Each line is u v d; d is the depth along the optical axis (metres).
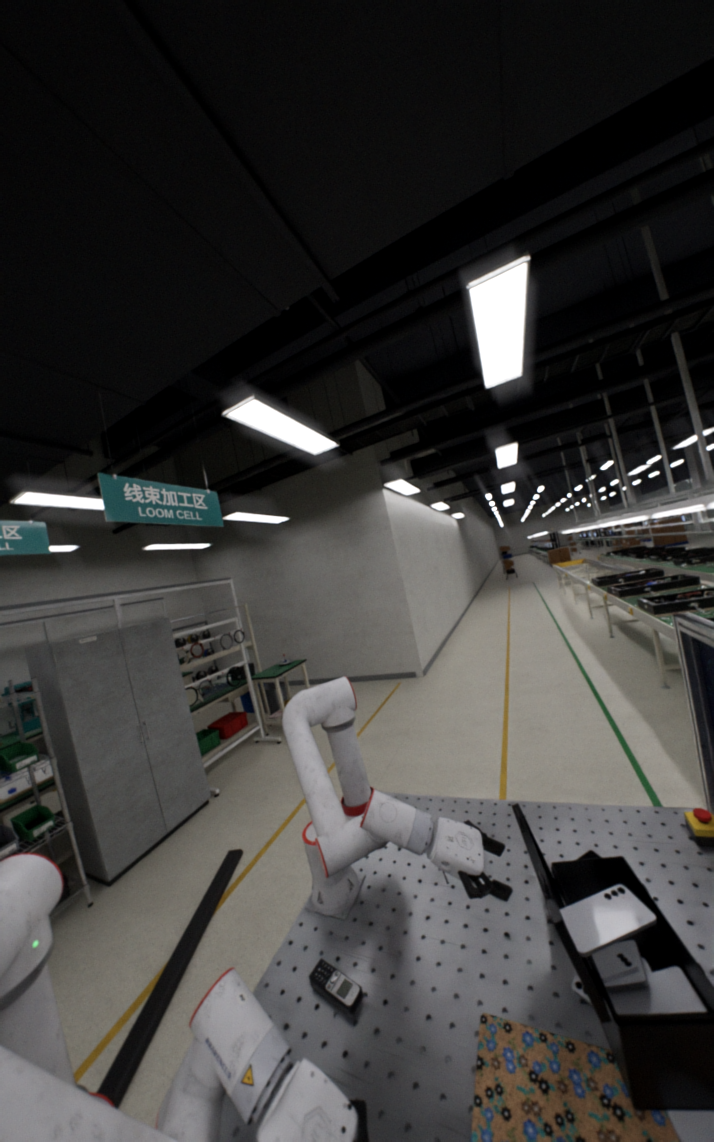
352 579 5.590
